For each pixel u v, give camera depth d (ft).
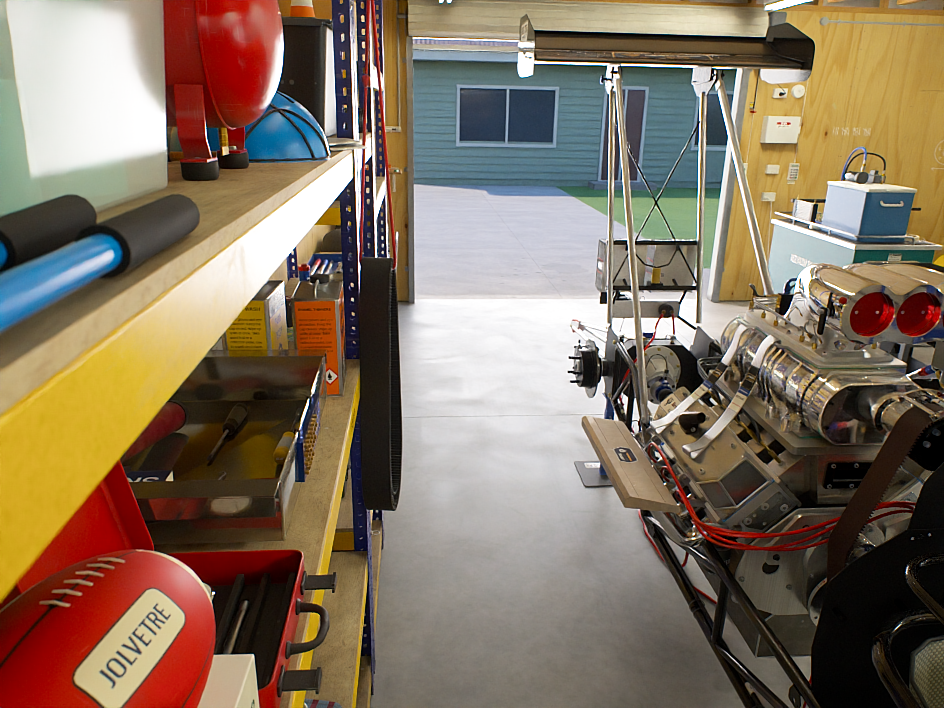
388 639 8.144
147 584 1.830
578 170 55.513
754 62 10.611
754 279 22.800
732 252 22.441
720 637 6.508
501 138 54.292
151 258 1.443
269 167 3.498
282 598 3.192
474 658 7.892
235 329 5.270
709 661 7.921
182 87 2.740
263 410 4.947
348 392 5.586
